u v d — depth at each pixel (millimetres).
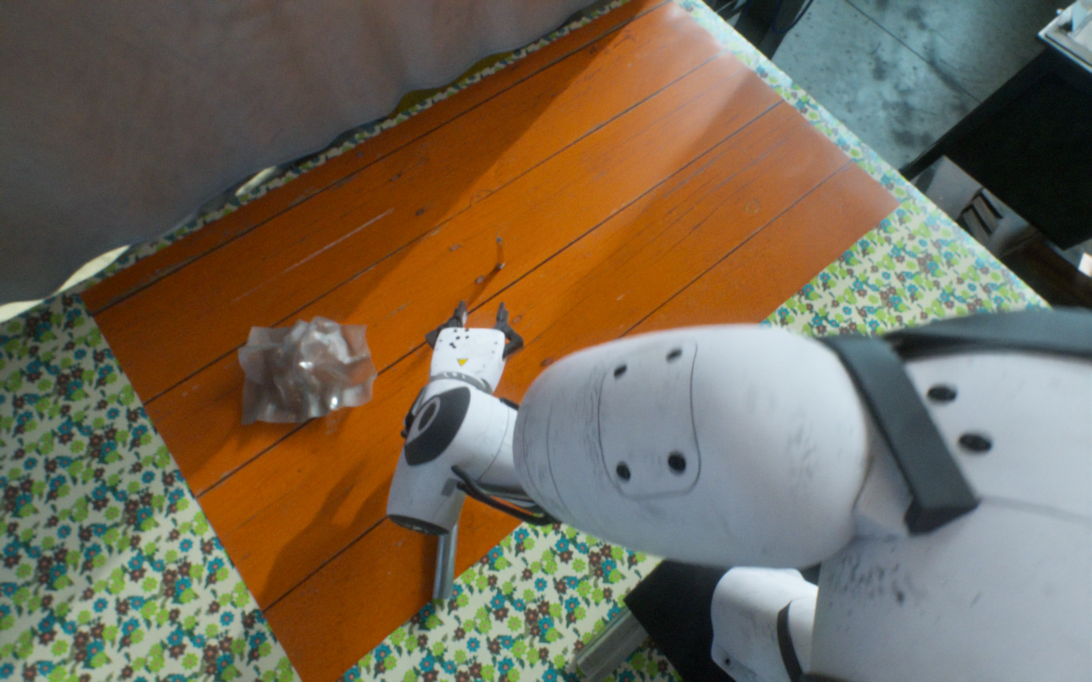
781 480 132
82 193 692
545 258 858
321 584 668
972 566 124
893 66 2203
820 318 860
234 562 669
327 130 882
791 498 133
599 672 624
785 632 498
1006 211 1730
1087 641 105
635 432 162
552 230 878
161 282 792
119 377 740
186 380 744
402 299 813
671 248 884
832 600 154
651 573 662
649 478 157
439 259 842
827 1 2313
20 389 723
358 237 845
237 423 729
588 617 680
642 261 871
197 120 737
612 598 690
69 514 675
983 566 122
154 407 728
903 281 898
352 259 830
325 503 702
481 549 697
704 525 146
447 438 406
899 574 135
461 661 652
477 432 413
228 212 843
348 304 803
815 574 676
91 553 661
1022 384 145
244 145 816
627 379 176
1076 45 1130
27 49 542
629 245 879
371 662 644
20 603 637
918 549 135
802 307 865
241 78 717
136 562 662
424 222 864
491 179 904
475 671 649
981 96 2182
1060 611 110
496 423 427
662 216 905
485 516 712
